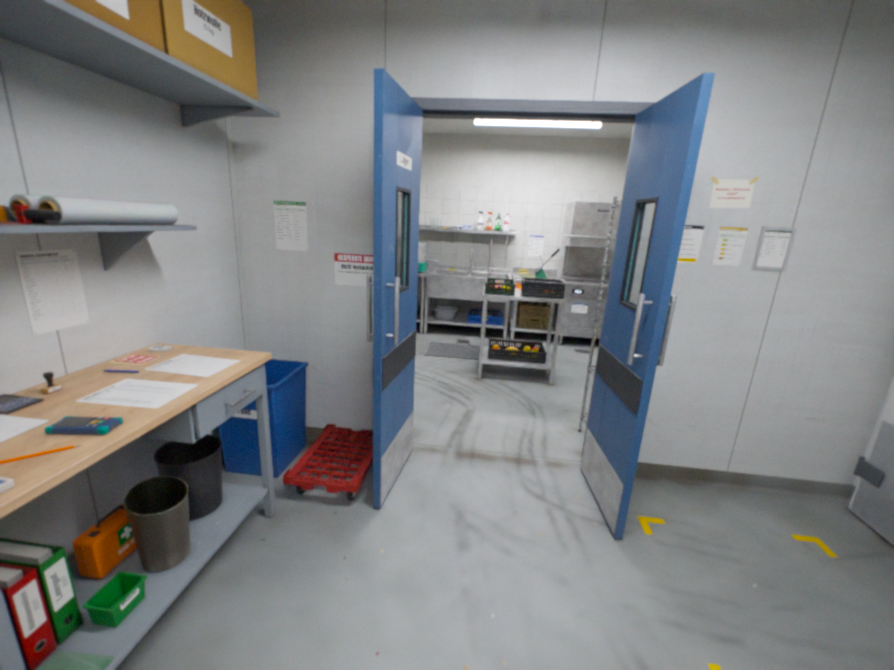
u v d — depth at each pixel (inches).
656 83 83.96
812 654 63.20
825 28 78.34
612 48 83.29
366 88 90.75
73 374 63.17
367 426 113.14
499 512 90.87
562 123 184.10
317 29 88.85
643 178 79.98
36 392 56.59
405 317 93.09
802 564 80.66
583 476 105.70
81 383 60.16
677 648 63.05
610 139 219.84
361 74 90.13
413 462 107.99
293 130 94.95
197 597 67.31
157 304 79.32
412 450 113.60
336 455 99.94
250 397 72.90
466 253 244.77
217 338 97.69
